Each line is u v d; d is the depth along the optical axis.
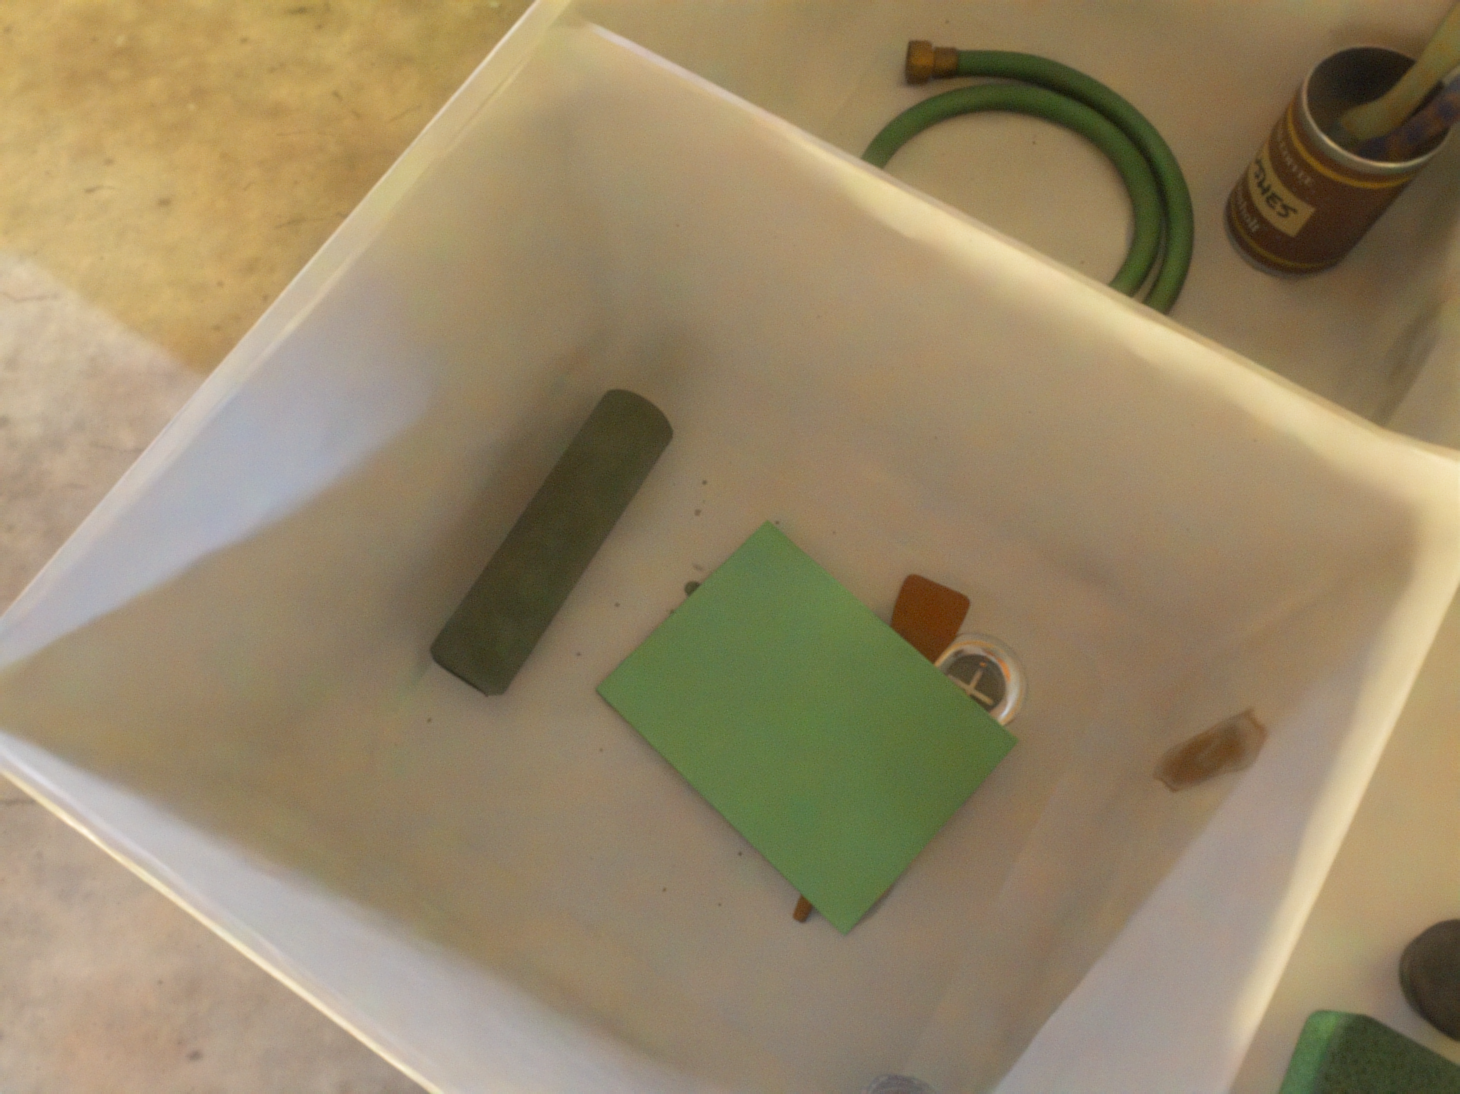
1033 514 0.747
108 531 0.505
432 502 0.748
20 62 1.641
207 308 1.509
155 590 0.550
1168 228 0.884
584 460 0.776
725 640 0.780
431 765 0.767
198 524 0.553
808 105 0.931
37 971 1.244
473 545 0.809
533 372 0.779
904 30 0.964
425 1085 0.422
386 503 0.697
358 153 1.587
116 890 1.271
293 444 0.586
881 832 0.731
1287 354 0.863
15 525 1.412
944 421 0.713
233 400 0.532
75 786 0.473
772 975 0.723
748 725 0.759
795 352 0.747
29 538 1.406
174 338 1.495
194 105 1.615
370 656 0.772
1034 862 0.741
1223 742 0.624
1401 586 0.525
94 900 1.267
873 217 0.589
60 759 0.495
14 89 1.626
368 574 0.722
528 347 0.755
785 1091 0.698
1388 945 0.435
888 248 0.602
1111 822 0.726
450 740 0.772
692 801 0.758
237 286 1.520
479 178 0.611
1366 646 0.523
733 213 0.655
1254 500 0.603
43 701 0.520
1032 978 0.695
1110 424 0.619
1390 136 0.777
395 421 0.659
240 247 1.539
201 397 0.516
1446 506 0.519
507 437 0.795
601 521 0.776
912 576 0.798
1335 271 0.885
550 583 0.756
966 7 0.969
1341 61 0.796
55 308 1.510
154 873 0.446
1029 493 0.728
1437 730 0.461
